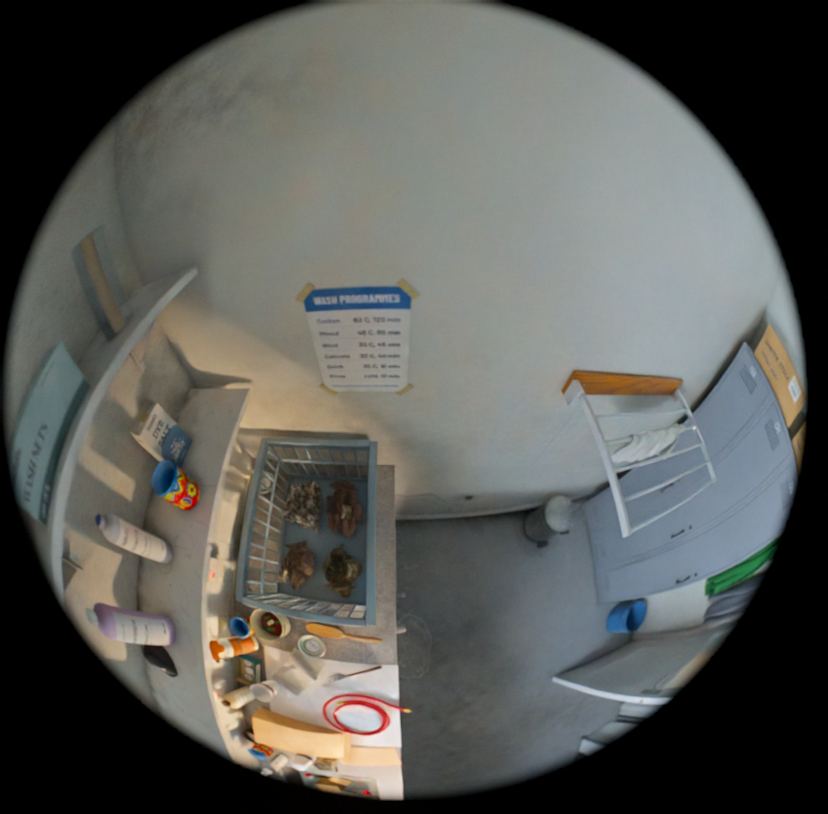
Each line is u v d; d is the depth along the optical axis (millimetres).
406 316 524
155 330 454
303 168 285
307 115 208
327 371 638
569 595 1284
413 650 1131
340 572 702
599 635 976
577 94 127
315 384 676
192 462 485
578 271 421
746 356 354
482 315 523
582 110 154
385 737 296
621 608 1007
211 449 513
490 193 328
